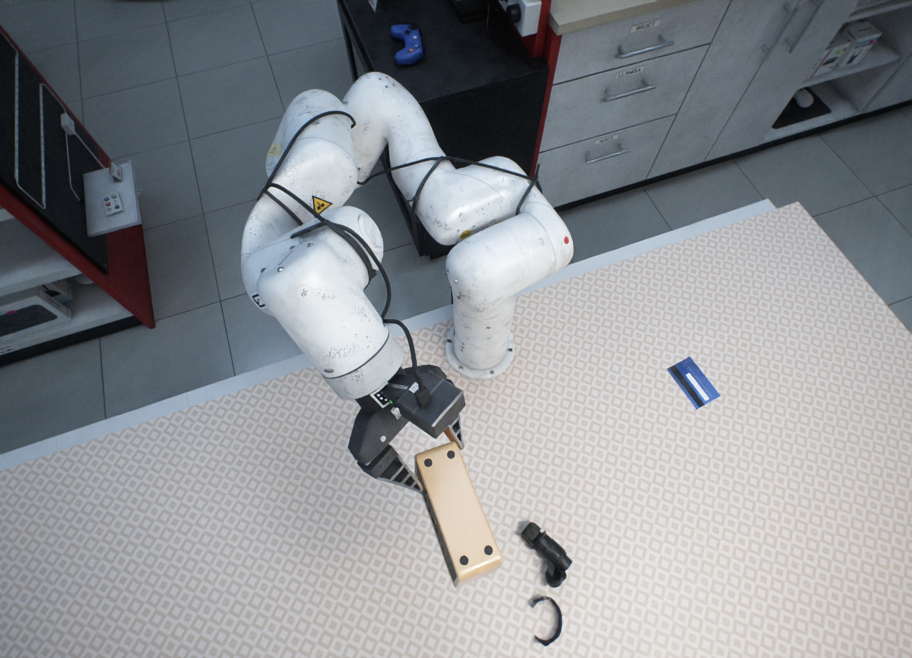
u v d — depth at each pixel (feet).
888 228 6.922
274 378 2.989
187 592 2.511
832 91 7.561
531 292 3.224
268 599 2.495
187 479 2.745
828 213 7.039
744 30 5.112
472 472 2.748
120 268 5.939
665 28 4.741
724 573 2.527
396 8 4.964
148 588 2.520
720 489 2.700
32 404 5.947
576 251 6.801
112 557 2.582
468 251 2.132
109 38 8.761
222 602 2.491
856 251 6.767
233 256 6.811
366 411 1.614
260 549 2.592
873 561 2.545
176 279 6.665
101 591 2.516
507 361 2.986
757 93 6.071
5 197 4.253
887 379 2.956
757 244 3.367
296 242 1.570
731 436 2.821
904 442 2.799
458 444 1.859
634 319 3.136
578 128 5.510
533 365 3.011
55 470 2.771
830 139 7.629
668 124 5.992
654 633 2.420
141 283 6.382
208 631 2.438
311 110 2.009
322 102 2.066
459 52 4.680
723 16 4.873
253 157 7.566
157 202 7.215
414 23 4.638
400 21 4.879
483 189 2.281
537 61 4.619
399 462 1.698
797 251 3.341
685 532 2.610
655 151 6.368
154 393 5.994
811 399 2.908
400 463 1.698
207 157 7.573
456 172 2.329
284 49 8.601
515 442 2.816
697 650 2.389
